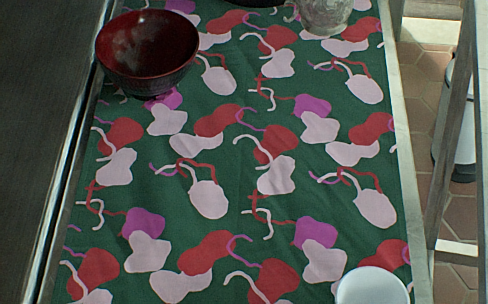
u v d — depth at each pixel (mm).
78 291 965
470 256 2063
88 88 1265
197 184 1095
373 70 1278
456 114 1834
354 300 935
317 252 1019
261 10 1384
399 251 1022
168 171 1111
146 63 1250
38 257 1002
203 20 1359
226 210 1064
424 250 1026
